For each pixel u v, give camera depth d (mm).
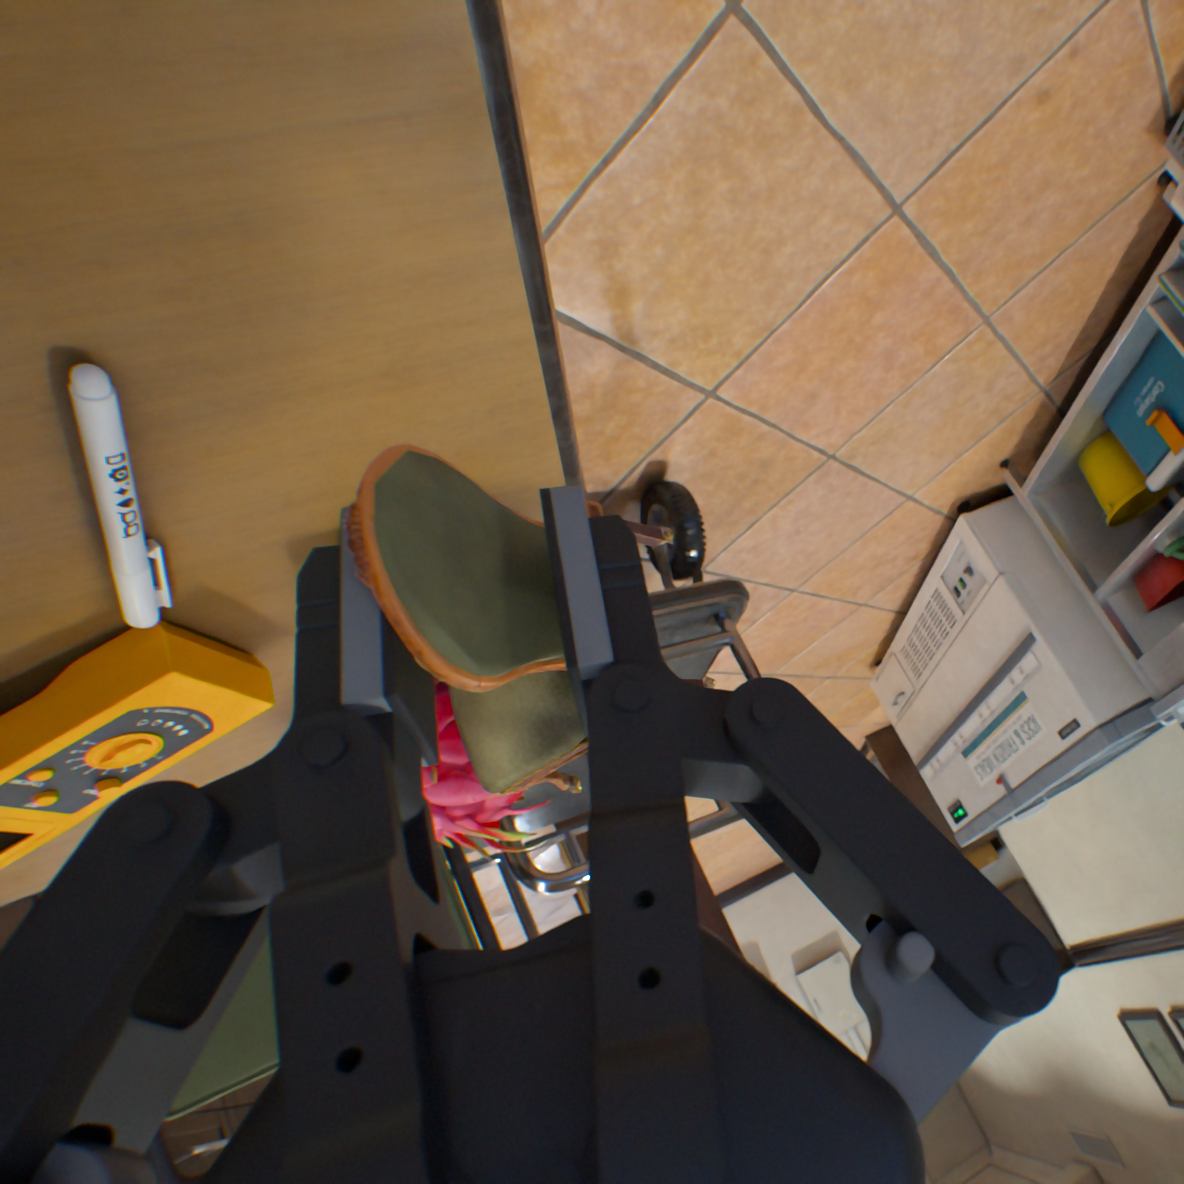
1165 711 2166
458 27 218
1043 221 1558
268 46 202
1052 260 1682
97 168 206
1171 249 1649
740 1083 94
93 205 212
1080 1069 5021
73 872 93
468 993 94
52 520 283
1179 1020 3803
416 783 119
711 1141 83
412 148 238
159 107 202
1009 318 1784
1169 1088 4129
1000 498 2655
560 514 131
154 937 93
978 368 1900
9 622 311
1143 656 2185
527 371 328
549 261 1119
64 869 93
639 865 98
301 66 209
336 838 99
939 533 2658
